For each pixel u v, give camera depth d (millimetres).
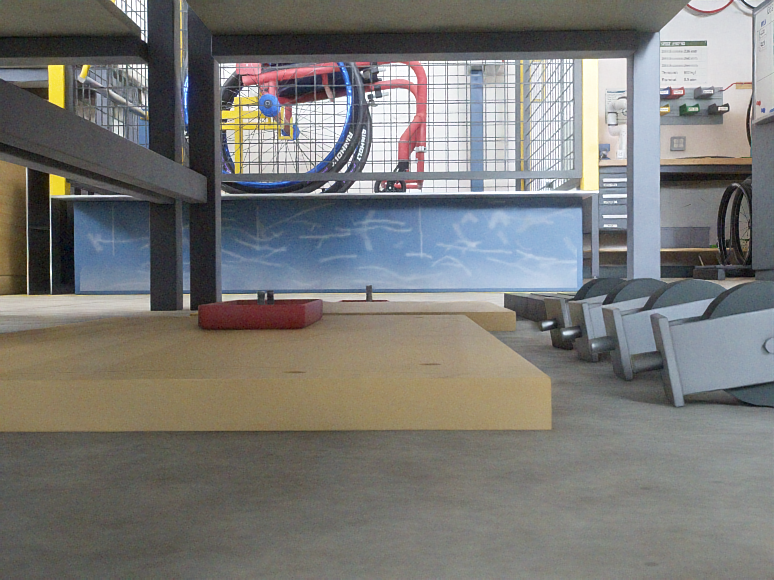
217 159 1324
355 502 205
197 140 1307
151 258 1311
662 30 7346
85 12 1163
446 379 298
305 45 1272
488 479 227
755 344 339
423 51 1268
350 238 2404
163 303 1311
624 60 7356
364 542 175
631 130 1301
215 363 352
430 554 167
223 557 166
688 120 7346
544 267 2393
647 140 1292
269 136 3869
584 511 197
